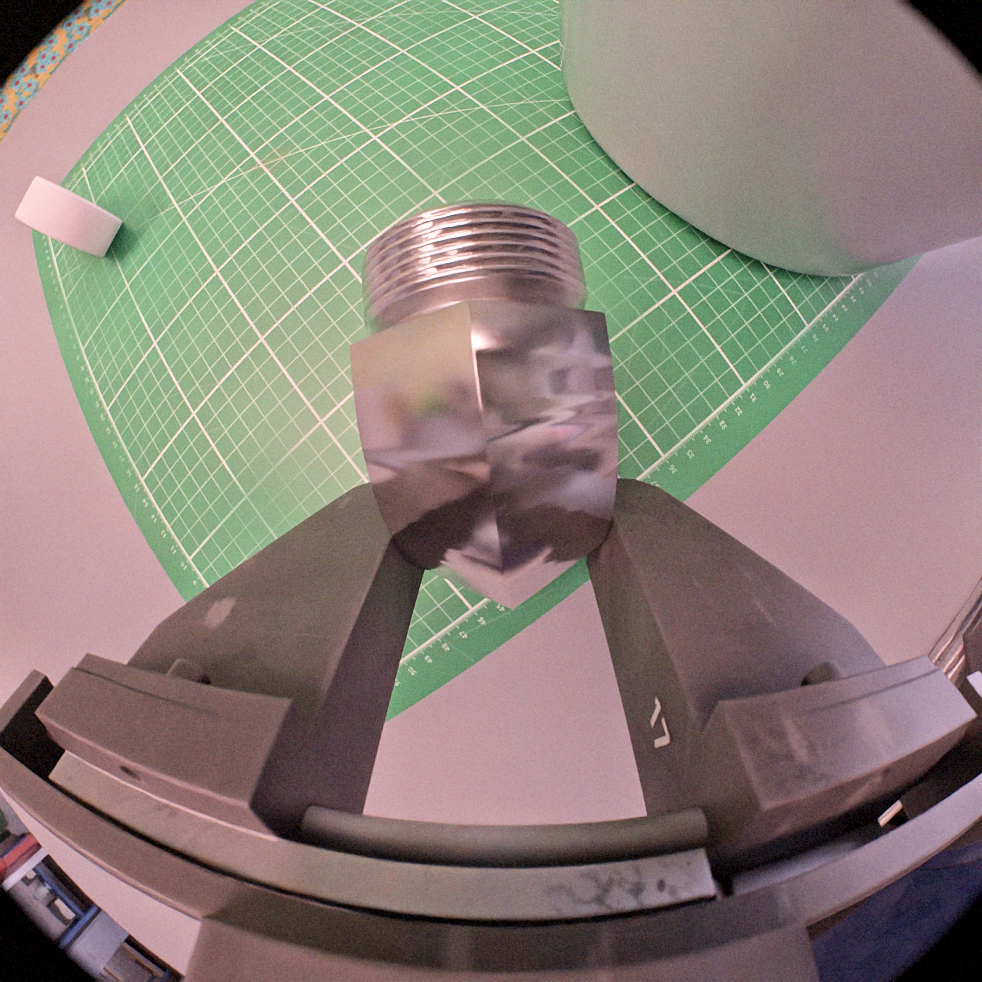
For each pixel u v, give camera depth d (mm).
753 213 119
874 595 172
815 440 168
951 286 156
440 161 162
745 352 164
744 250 146
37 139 163
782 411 168
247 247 167
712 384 166
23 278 174
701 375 165
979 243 150
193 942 223
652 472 169
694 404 166
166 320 170
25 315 176
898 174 62
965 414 162
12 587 192
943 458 165
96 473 181
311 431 172
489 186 162
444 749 184
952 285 156
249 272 168
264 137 162
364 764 56
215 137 162
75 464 181
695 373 166
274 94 159
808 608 57
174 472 176
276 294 168
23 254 172
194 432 174
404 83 158
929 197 62
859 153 64
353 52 156
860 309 159
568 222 162
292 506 175
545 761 183
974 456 164
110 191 165
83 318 172
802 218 106
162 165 163
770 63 56
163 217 166
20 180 167
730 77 69
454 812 188
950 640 164
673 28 65
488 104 158
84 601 188
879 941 251
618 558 81
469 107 159
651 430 168
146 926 229
